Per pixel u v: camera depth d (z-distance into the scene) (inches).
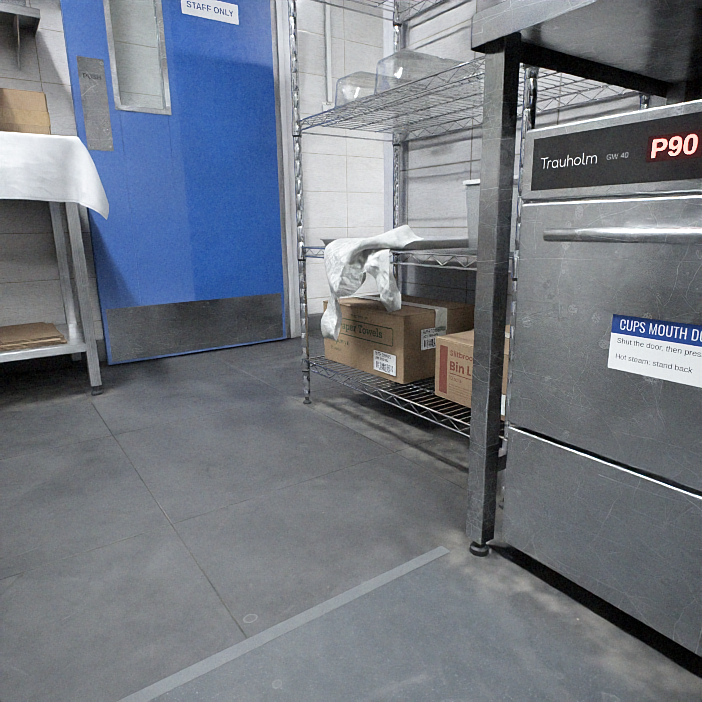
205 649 30.38
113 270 90.45
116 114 86.31
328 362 73.17
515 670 28.55
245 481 50.35
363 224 125.01
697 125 23.53
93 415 68.86
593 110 51.04
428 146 69.84
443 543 40.09
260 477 51.11
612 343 28.34
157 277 94.84
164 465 54.02
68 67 82.43
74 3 80.31
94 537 41.60
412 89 48.97
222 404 72.33
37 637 31.48
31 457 56.43
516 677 28.11
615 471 29.41
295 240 111.20
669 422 26.52
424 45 67.77
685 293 25.02
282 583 35.89
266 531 42.04
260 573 36.96
